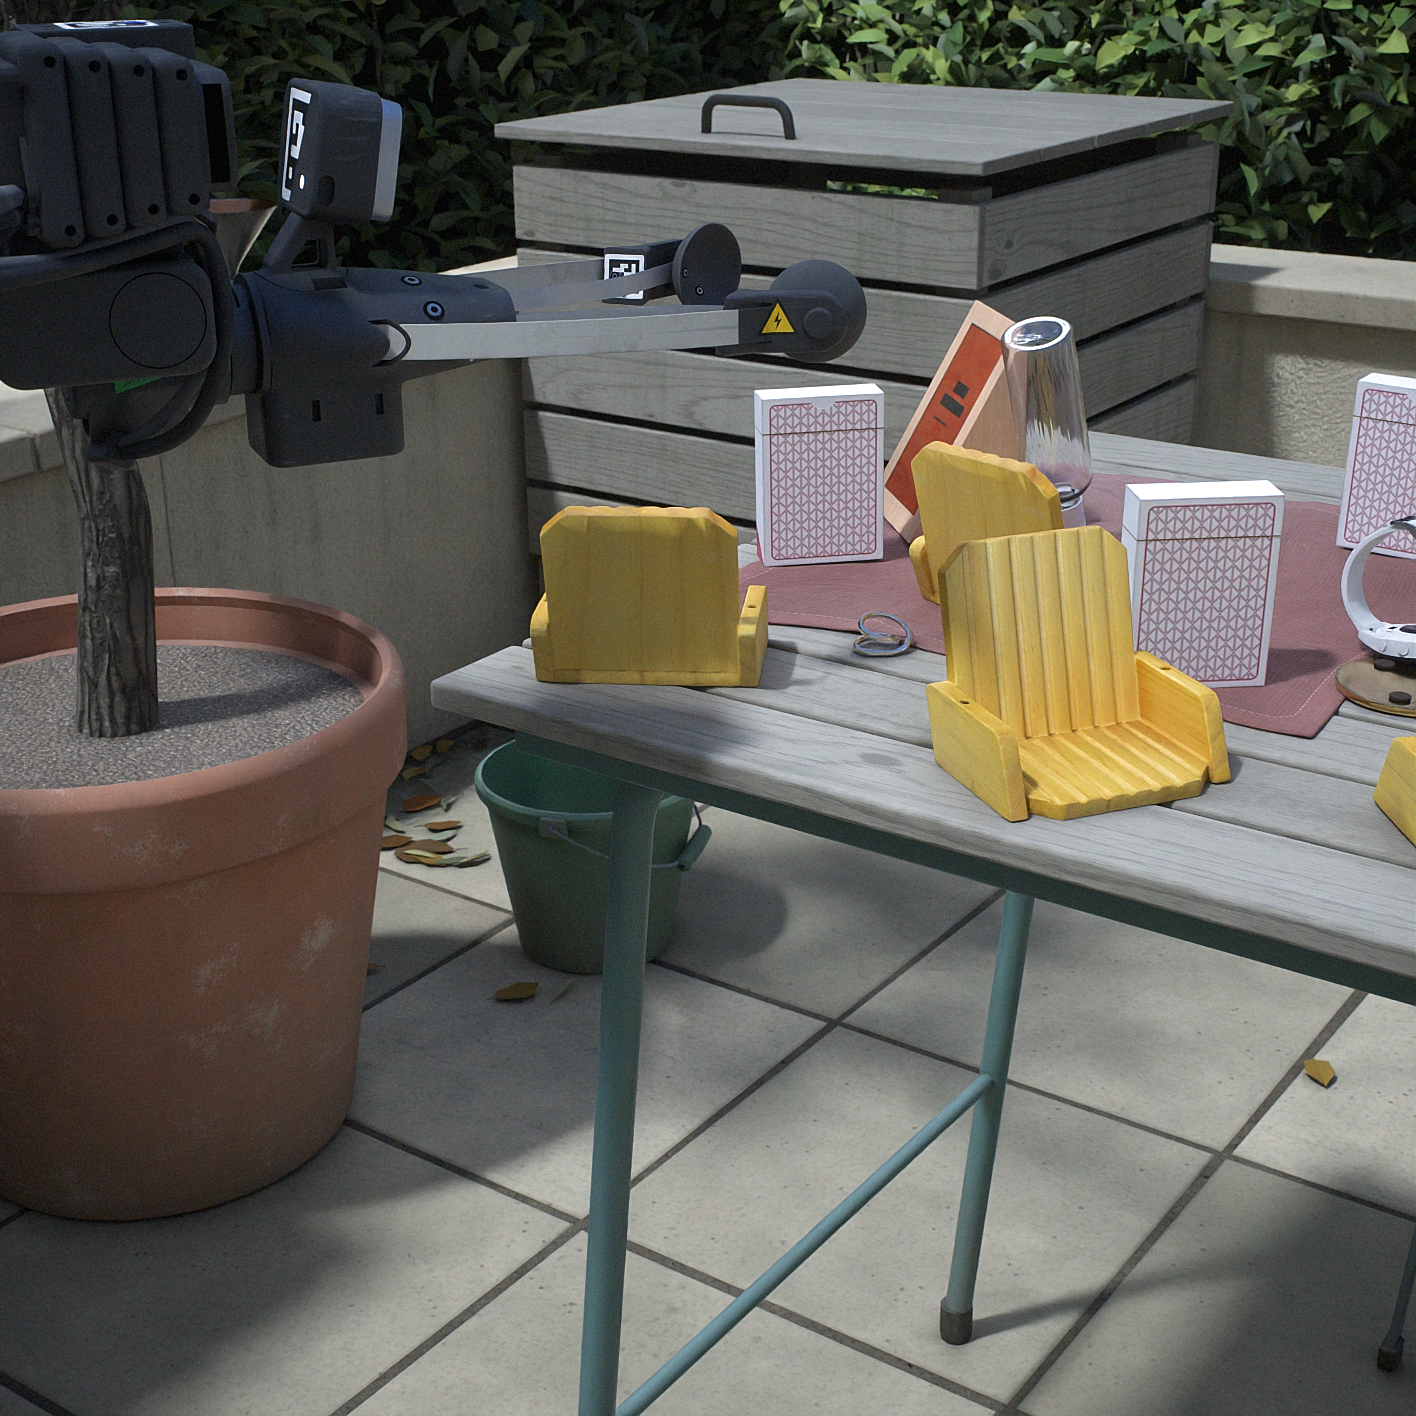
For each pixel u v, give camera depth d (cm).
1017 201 236.0
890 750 91.2
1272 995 215.7
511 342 77.8
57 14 159.1
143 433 75.0
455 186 325.1
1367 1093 198.4
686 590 95.5
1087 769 87.1
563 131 256.3
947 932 229.3
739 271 92.0
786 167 311.5
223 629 203.6
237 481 242.3
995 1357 163.9
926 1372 162.7
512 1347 165.8
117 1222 181.5
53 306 68.1
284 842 167.5
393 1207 183.1
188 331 70.1
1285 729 92.3
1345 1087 199.4
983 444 116.1
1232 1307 169.2
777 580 112.4
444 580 275.4
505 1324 168.4
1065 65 341.3
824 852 247.7
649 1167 188.6
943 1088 199.8
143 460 230.4
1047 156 236.9
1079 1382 161.0
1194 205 276.3
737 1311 130.2
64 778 172.0
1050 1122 194.3
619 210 257.3
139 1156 177.4
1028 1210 181.6
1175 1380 161.2
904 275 237.0
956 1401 159.5
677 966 222.9
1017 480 98.9
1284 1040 207.4
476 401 273.2
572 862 213.5
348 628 194.9
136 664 178.1
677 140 247.0
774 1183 185.7
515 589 287.8
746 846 249.4
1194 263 280.3
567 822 210.1
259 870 168.7
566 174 260.3
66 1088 173.2
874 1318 168.4
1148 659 91.3
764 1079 202.0
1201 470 132.3
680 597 95.8
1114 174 254.8
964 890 238.1
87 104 63.0
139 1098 174.2
